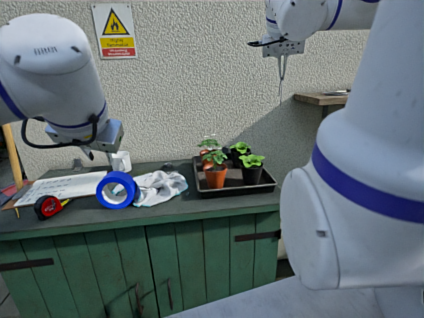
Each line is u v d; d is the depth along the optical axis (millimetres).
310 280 280
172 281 882
